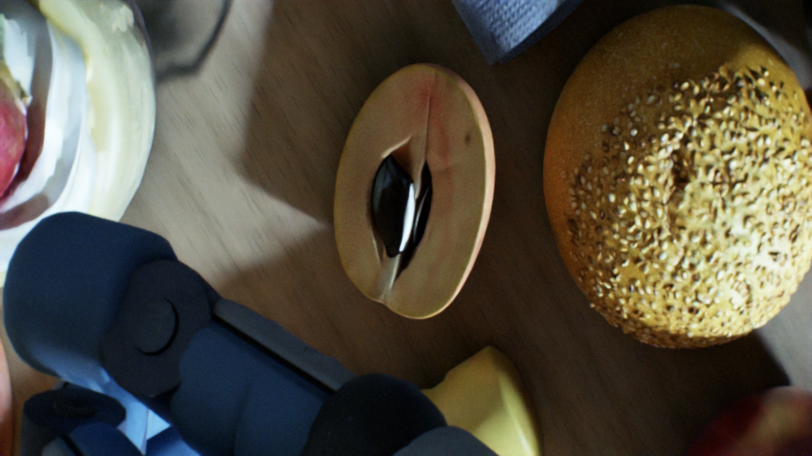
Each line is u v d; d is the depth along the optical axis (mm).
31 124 368
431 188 391
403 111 390
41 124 367
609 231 380
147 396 171
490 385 399
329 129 412
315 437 161
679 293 380
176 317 172
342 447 159
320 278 423
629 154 374
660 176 372
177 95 413
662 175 373
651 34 380
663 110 372
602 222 380
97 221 183
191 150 417
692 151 371
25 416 185
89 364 177
